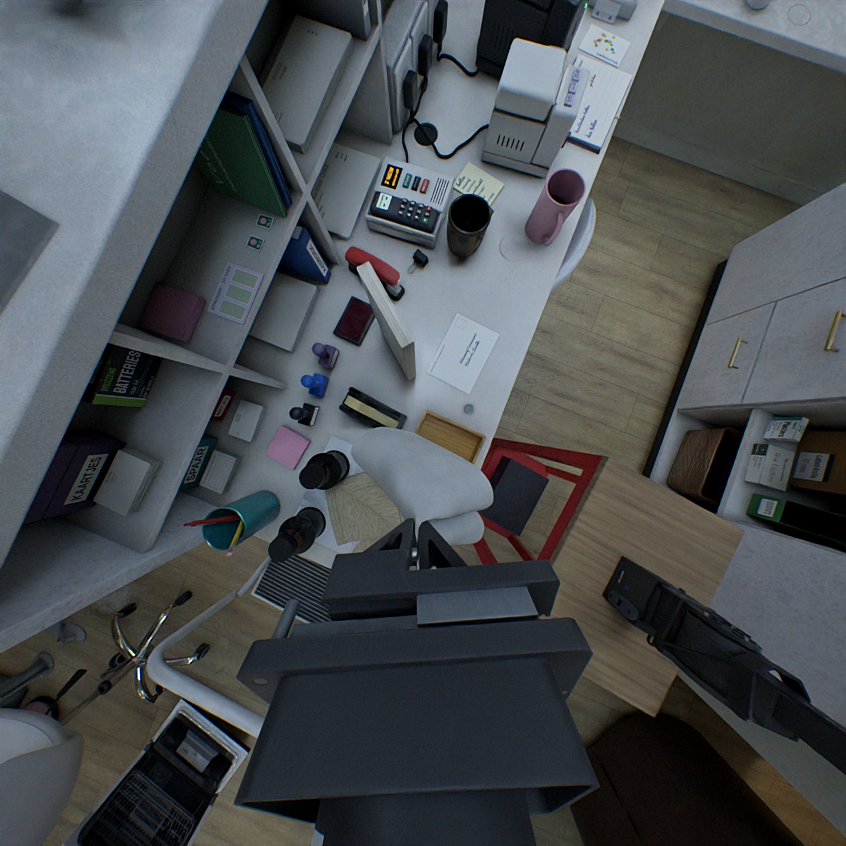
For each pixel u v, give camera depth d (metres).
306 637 0.067
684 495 1.123
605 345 1.259
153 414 0.335
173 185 0.203
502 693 0.055
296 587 0.768
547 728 0.050
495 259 0.503
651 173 1.302
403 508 0.154
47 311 0.175
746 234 1.281
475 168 0.509
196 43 0.185
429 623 0.069
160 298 0.333
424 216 0.461
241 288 0.342
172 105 0.185
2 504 0.182
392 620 0.075
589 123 0.506
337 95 0.356
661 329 1.261
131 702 1.194
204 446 0.463
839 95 0.969
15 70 0.184
